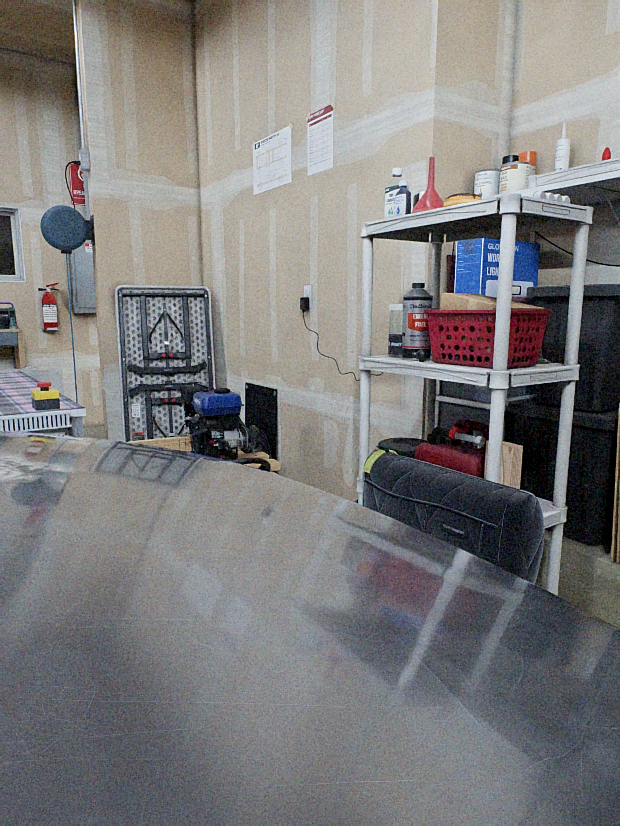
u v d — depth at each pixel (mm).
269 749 253
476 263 2067
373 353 2525
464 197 1400
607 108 2011
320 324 2846
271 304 3234
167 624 344
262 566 467
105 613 345
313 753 256
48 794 209
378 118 2349
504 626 442
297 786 235
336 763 252
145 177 3684
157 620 347
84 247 4779
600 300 1719
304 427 3069
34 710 251
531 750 290
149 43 3575
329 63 2581
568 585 1824
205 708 273
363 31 2372
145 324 3636
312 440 3015
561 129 2160
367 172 2439
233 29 3285
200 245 3959
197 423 2654
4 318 4451
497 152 2320
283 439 3272
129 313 3637
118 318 3595
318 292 2833
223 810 216
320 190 2734
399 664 348
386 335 2440
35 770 219
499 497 1141
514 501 1118
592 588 1755
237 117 3349
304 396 3038
